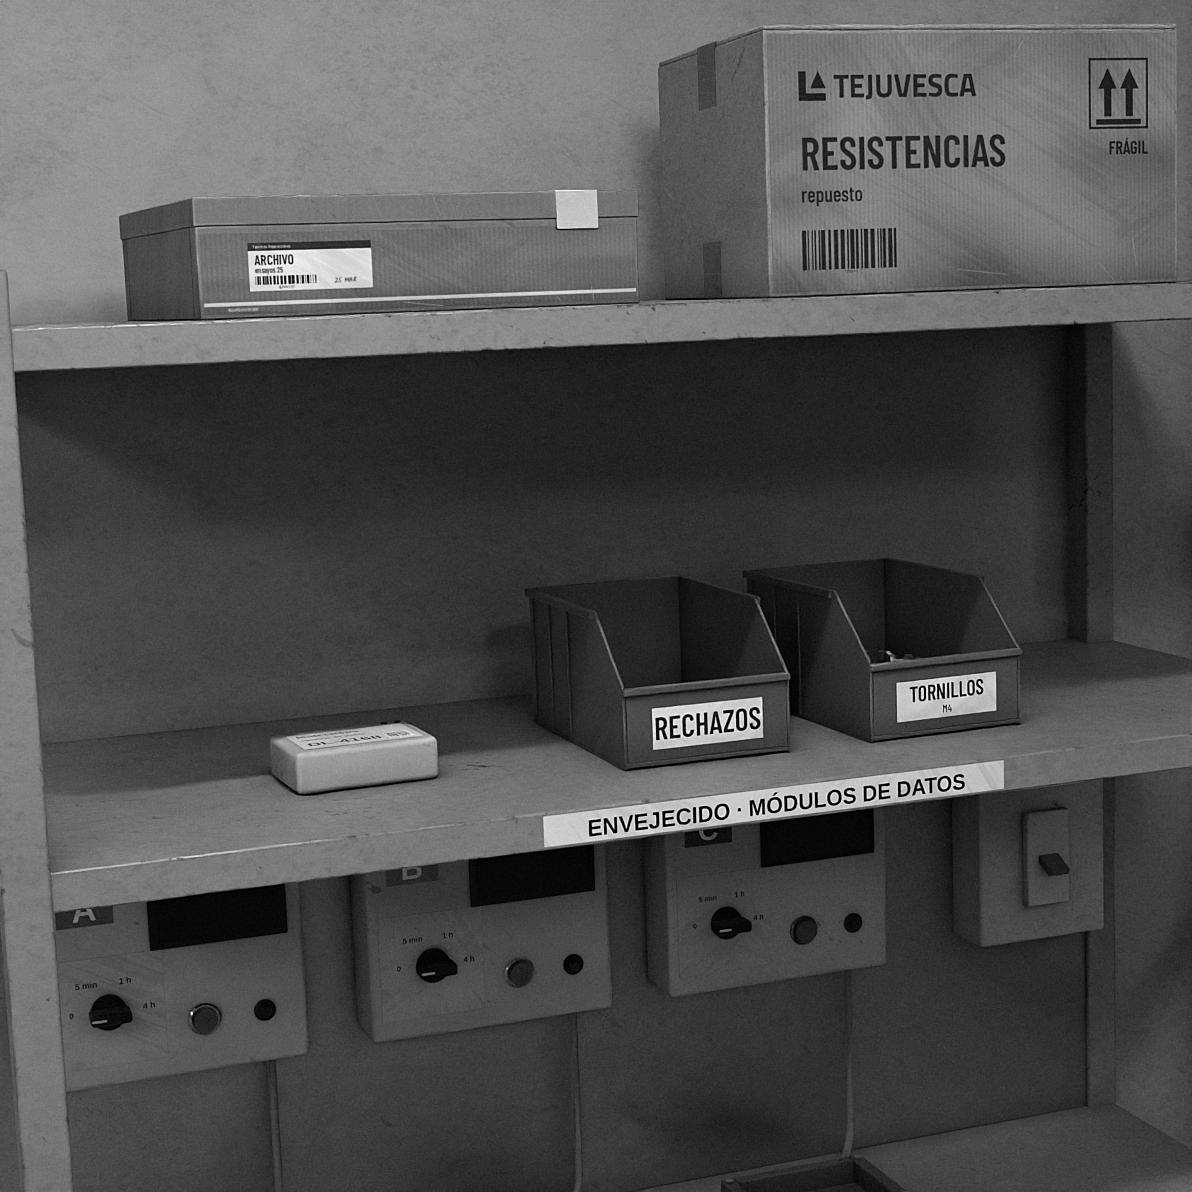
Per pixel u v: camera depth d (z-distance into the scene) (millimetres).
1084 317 1760
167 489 2005
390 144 2040
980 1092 2343
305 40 2001
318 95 2011
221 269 1605
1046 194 1841
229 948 1967
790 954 2169
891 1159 2268
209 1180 2054
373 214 1645
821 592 1901
